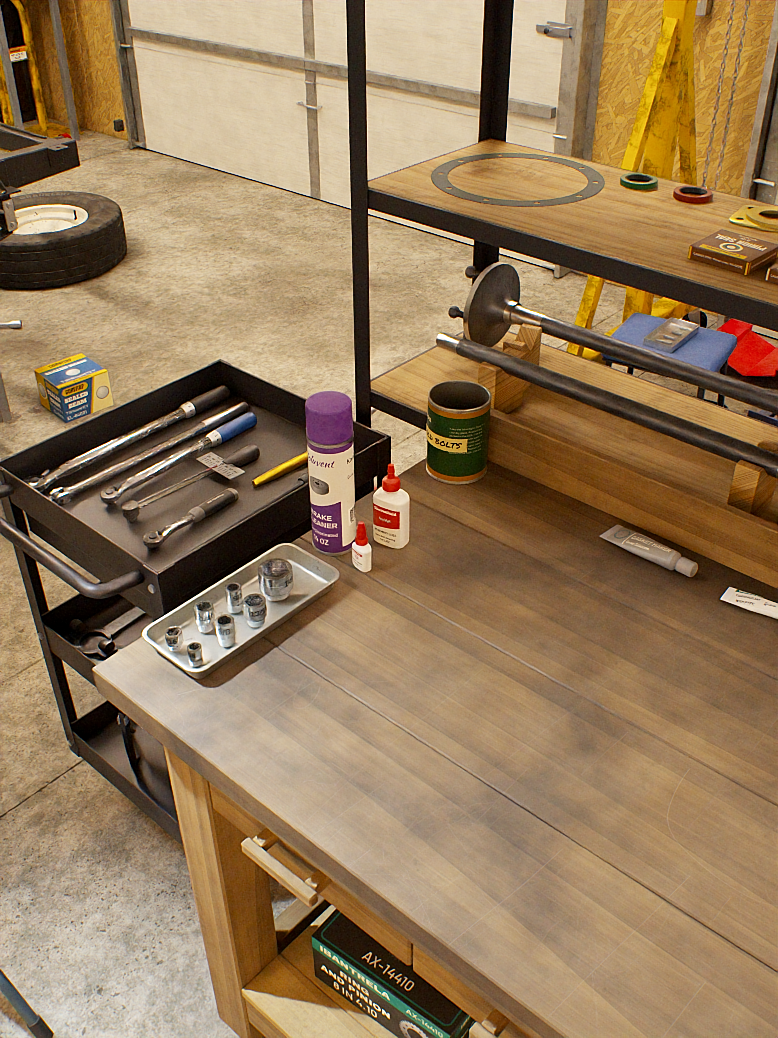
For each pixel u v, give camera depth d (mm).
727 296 1334
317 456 1400
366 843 1085
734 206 1607
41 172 3753
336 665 1307
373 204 1685
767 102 3660
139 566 1526
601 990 948
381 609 1396
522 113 4369
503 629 1362
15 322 4155
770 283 1354
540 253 1505
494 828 1100
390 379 1936
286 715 1237
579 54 4015
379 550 1504
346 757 1183
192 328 4163
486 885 1042
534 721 1227
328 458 1396
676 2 2995
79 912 1993
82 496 1773
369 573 1460
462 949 984
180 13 5514
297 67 5066
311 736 1209
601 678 1286
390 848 1080
